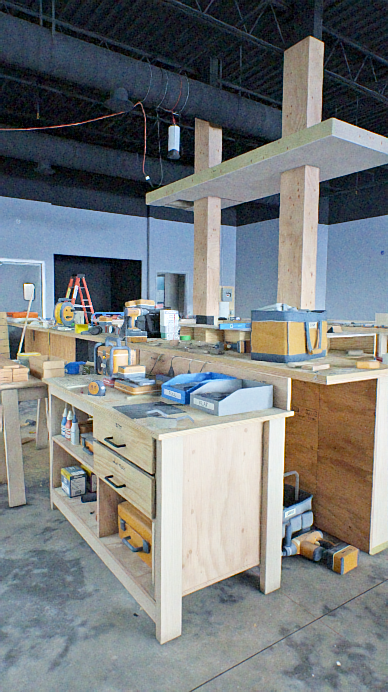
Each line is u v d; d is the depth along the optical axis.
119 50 6.014
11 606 1.867
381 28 5.411
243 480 1.889
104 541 2.118
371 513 2.250
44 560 2.203
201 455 1.753
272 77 6.673
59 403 2.706
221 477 1.819
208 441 1.767
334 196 11.506
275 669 1.559
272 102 7.498
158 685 1.488
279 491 1.961
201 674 1.534
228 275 12.119
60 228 9.844
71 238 9.998
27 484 3.124
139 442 1.709
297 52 4.858
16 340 9.390
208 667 1.564
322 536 2.357
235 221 12.108
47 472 3.350
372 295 10.729
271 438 1.908
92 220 10.236
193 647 1.655
